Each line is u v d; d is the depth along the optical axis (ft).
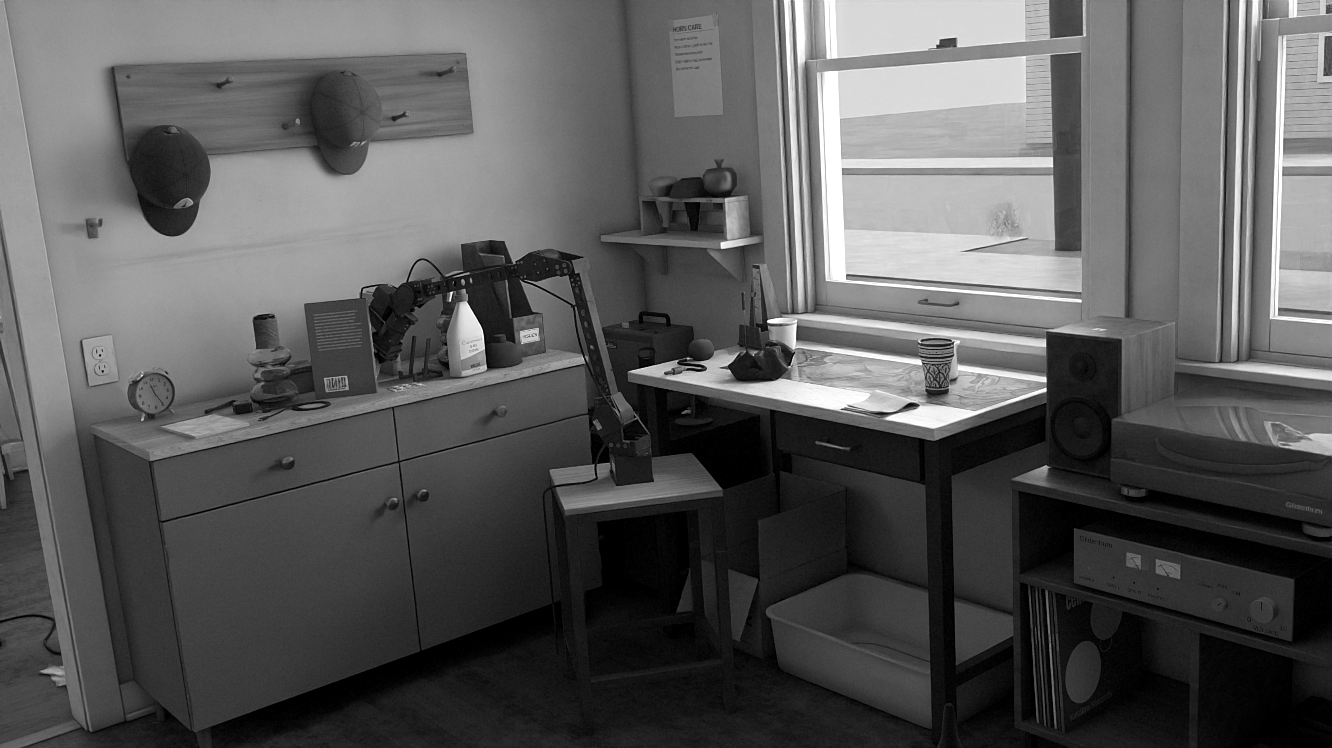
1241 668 8.274
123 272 10.255
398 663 11.385
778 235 11.943
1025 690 8.995
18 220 9.668
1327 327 8.577
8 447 16.978
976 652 10.537
